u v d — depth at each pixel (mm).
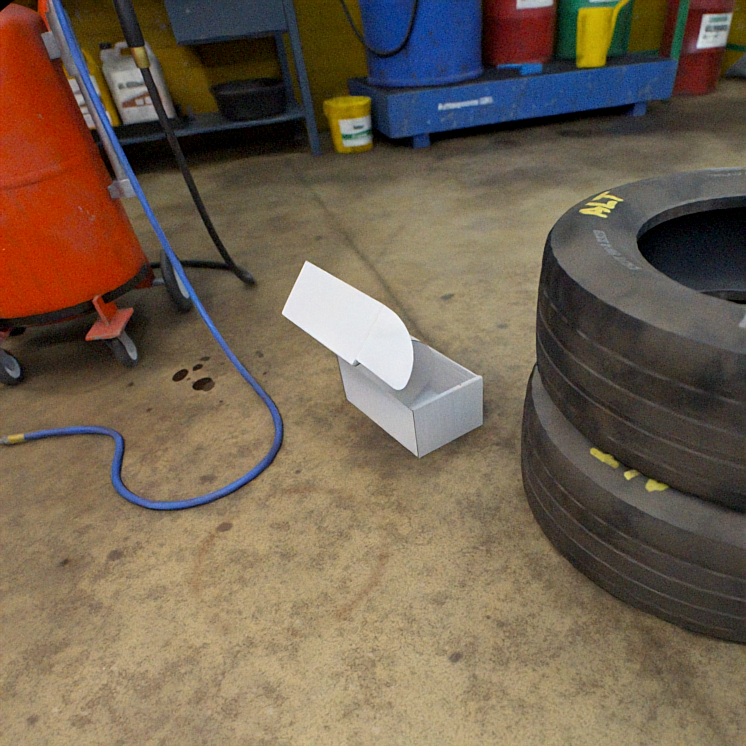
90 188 1014
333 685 632
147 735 602
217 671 653
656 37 3188
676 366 460
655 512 559
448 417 898
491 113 2477
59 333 1338
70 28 887
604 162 2145
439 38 2290
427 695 617
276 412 1010
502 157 2288
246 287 1465
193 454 957
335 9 2598
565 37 2755
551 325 593
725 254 854
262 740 591
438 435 908
